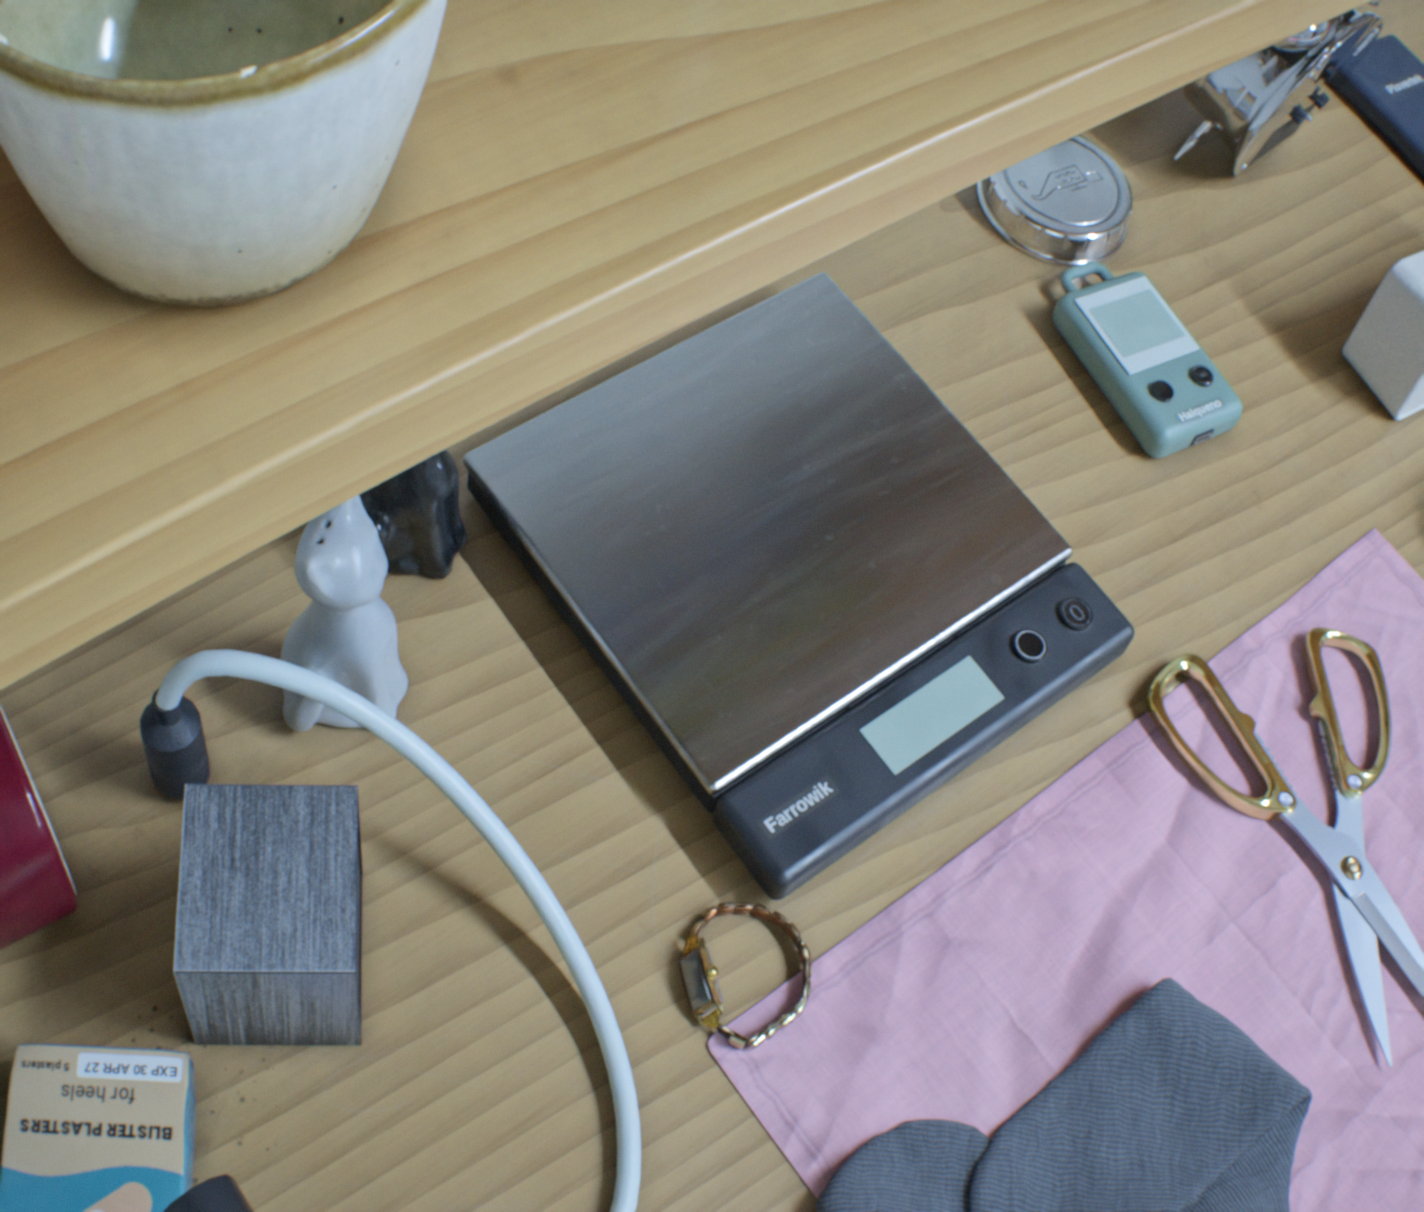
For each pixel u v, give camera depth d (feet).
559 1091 2.013
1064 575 2.407
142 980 1.995
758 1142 2.019
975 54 1.131
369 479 0.949
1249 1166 2.073
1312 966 2.243
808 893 2.192
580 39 1.077
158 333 0.910
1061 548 2.421
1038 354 2.720
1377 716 2.467
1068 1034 2.143
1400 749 2.443
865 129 1.074
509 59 1.058
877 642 2.294
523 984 2.073
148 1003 1.983
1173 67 1.219
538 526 2.302
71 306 0.910
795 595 2.311
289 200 0.838
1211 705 2.428
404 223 0.975
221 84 0.746
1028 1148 2.045
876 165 1.060
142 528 0.848
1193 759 2.345
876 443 2.463
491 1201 1.935
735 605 2.288
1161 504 2.605
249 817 1.892
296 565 1.921
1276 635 2.510
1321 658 2.463
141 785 2.120
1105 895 2.252
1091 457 2.629
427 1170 1.941
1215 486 2.642
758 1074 2.059
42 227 0.936
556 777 2.218
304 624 2.088
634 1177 1.949
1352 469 2.711
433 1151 1.953
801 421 2.462
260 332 0.920
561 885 2.145
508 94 1.041
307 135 0.800
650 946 2.123
